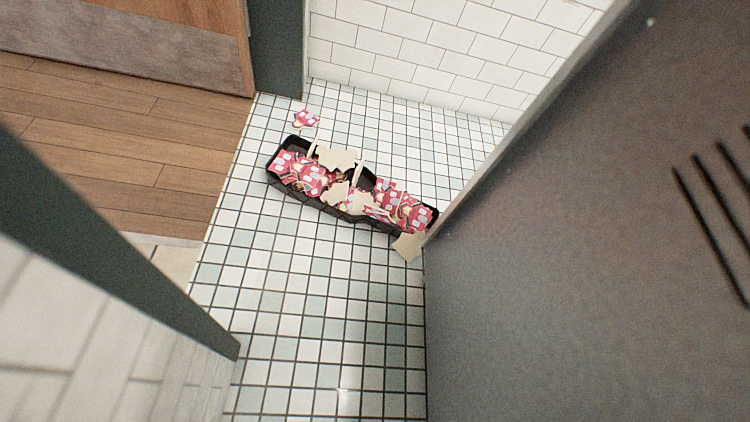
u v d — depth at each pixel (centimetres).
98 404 23.4
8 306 15.2
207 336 46.0
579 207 35.1
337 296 82.4
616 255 29.8
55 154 82.2
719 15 24.6
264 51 97.0
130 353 26.7
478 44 106.5
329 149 97.3
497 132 131.5
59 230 17.2
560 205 38.0
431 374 67.2
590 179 34.3
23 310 16.1
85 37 88.4
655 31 29.6
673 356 23.9
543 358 36.7
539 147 43.8
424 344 82.0
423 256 94.5
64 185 17.0
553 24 100.0
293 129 105.6
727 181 22.4
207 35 87.8
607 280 30.3
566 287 35.1
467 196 63.1
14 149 14.1
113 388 25.0
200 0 80.1
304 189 90.8
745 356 20.0
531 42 105.2
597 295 31.1
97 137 87.3
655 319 25.6
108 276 21.8
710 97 24.3
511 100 125.6
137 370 28.3
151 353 30.4
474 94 123.8
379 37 105.7
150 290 27.8
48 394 18.5
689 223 24.3
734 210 21.7
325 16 100.5
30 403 17.4
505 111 130.4
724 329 21.2
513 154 49.9
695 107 25.2
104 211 78.4
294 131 105.3
